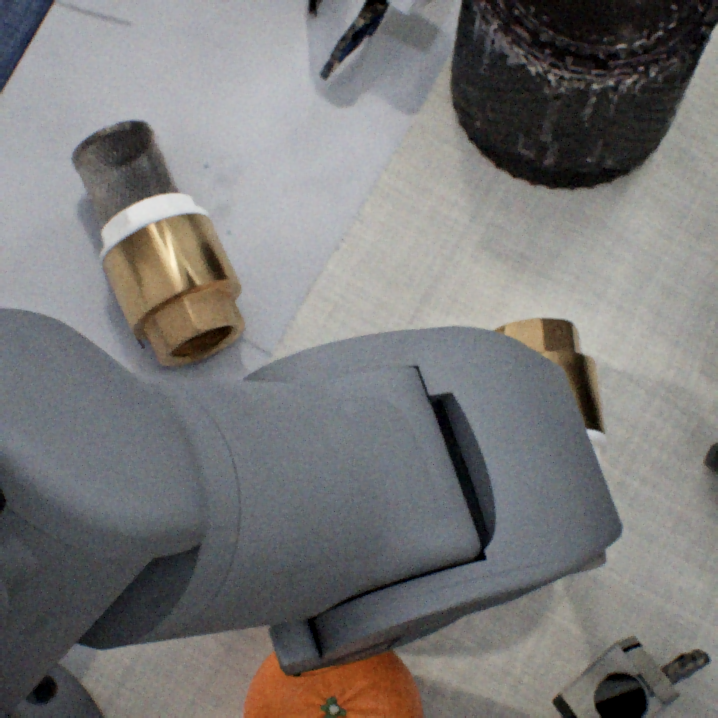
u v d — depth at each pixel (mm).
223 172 680
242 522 411
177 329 623
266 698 568
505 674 623
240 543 411
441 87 692
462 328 531
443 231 674
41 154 681
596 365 630
